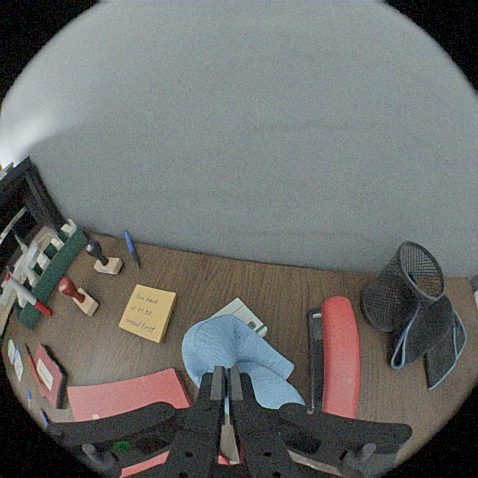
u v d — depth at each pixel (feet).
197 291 0.736
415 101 0.207
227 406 0.290
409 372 0.305
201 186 0.687
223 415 0.166
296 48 0.248
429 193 0.396
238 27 0.217
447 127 0.179
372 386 0.337
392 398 0.257
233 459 0.210
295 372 0.460
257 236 0.827
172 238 1.002
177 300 0.704
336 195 0.572
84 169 0.724
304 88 0.342
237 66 0.327
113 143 0.580
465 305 0.339
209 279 0.781
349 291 0.666
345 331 0.385
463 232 0.382
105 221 1.080
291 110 0.405
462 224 0.364
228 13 0.173
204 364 0.349
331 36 0.179
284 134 0.468
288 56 0.275
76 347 0.458
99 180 0.772
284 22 0.182
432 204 0.416
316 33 0.187
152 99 0.427
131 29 0.168
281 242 0.819
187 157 0.598
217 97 0.414
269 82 0.353
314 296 0.676
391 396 0.267
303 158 0.510
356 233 0.666
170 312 0.650
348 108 0.342
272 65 0.309
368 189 0.509
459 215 0.352
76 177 0.789
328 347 0.374
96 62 0.246
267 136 0.486
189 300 0.704
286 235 0.779
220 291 0.733
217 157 0.578
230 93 0.399
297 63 0.286
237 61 0.314
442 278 0.300
